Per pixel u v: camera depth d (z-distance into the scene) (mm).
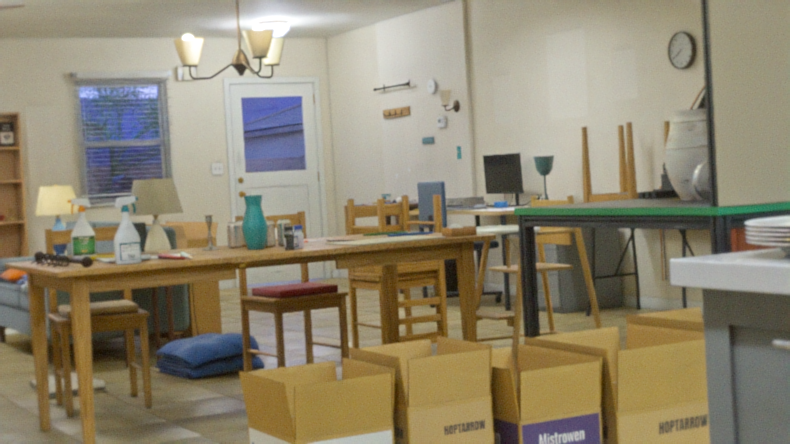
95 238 6650
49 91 12402
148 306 8164
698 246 8850
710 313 1842
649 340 3869
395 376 3267
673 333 3776
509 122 10782
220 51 13190
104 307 6303
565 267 6439
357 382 3157
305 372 3433
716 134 4323
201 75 13098
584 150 9109
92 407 5225
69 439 5670
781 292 1677
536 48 10372
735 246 7840
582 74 9864
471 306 6032
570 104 10023
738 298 1791
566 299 9343
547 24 10219
